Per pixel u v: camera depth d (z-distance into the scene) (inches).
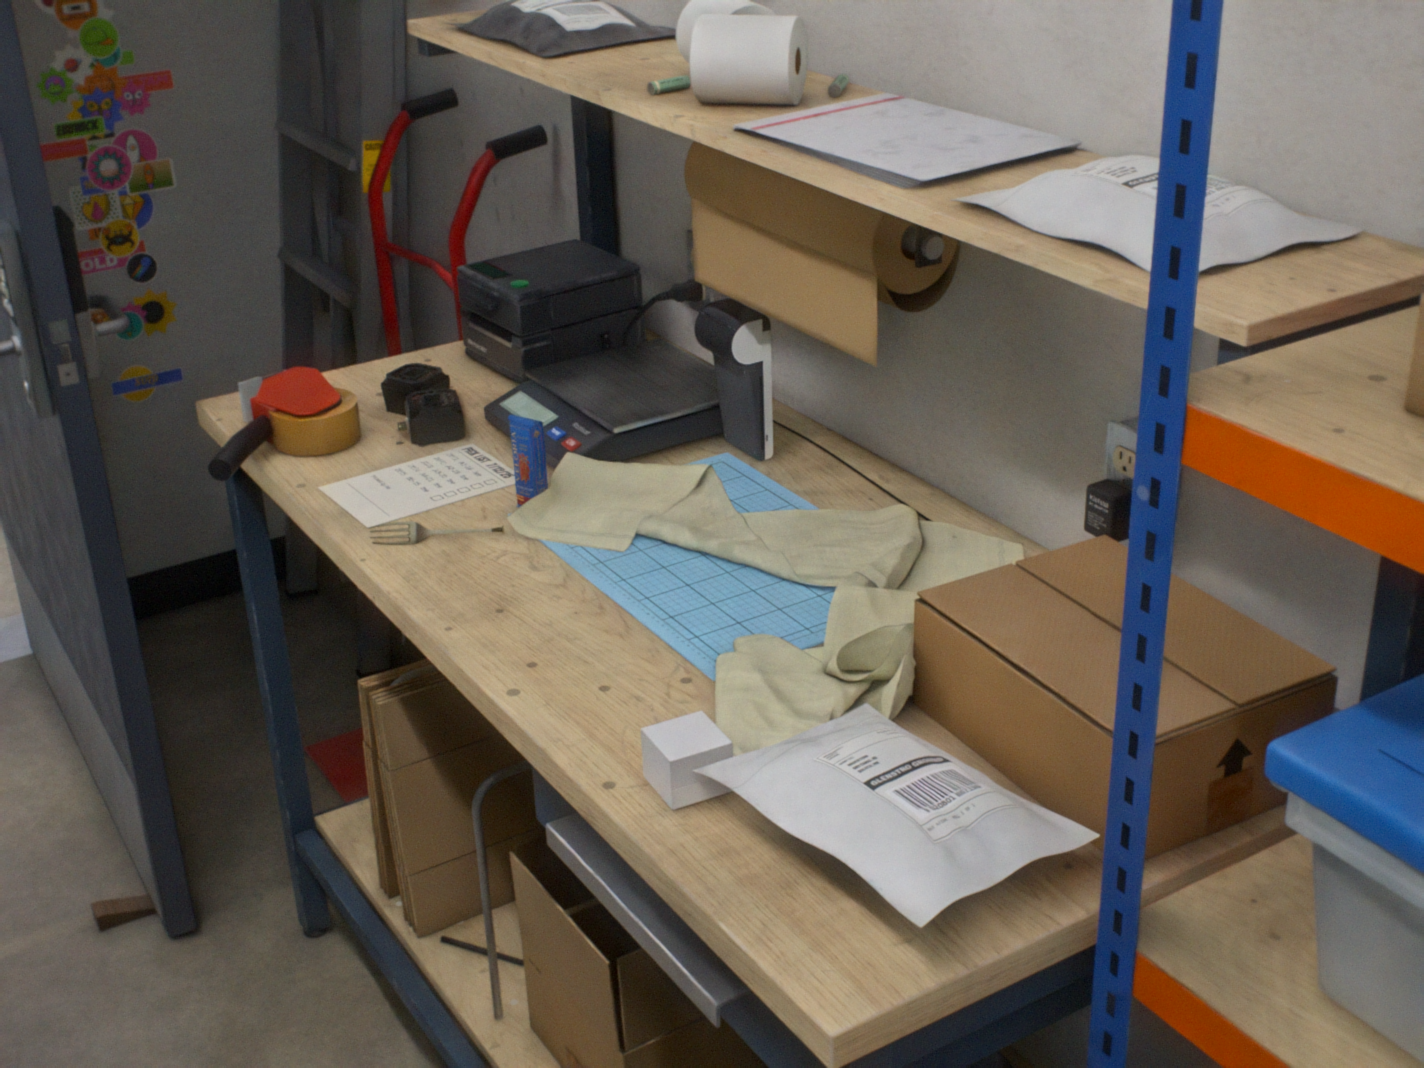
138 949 110.61
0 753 131.07
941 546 77.61
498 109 113.91
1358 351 45.97
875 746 58.14
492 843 97.87
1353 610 63.71
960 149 65.54
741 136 69.85
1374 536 39.53
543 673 69.31
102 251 136.11
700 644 70.70
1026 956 54.36
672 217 98.34
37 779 127.85
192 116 136.03
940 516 80.47
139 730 104.47
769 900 56.39
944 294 79.26
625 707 66.90
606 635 71.80
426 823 95.32
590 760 63.80
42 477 108.69
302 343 142.60
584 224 103.42
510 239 117.56
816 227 72.67
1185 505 69.65
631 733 65.29
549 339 95.41
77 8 128.86
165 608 149.56
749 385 84.33
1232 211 55.31
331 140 131.42
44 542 116.51
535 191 112.40
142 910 113.14
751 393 84.54
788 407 92.44
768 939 54.70
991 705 61.69
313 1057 101.59
